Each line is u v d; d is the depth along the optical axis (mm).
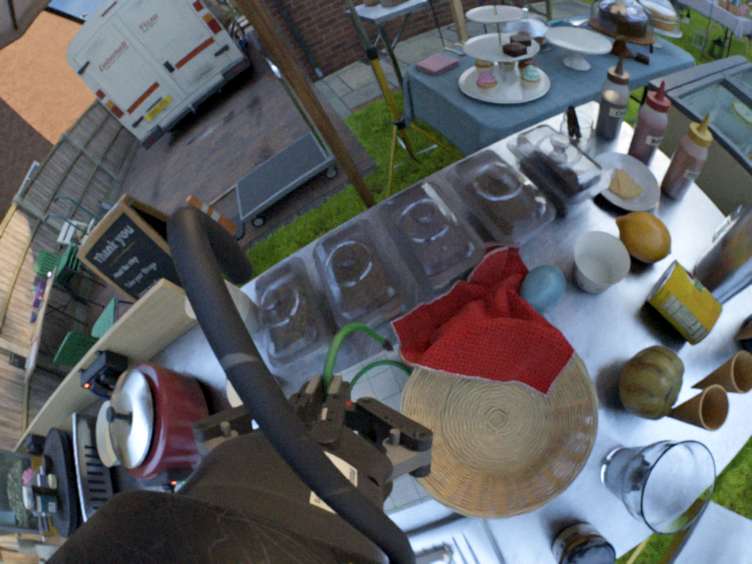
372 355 459
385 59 1487
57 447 463
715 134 333
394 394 422
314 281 553
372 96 2287
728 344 257
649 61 644
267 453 79
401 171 1765
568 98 680
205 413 488
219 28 2673
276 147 2417
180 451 410
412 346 420
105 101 2581
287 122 2570
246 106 3233
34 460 640
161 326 571
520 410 350
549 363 333
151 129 3308
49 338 2105
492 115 735
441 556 271
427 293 470
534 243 443
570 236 425
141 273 1368
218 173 2633
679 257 340
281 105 2823
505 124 706
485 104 763
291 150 1998
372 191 1781
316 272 560
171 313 555
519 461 324
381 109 2126
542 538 271
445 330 372
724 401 162
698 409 172
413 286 483
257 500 59
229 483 63
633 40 568
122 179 4307
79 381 573
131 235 1194
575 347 362
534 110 697
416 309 458
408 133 1890
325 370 215
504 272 429
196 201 1747
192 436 439
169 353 622
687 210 356
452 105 823
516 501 272
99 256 1205
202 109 4087
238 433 146
